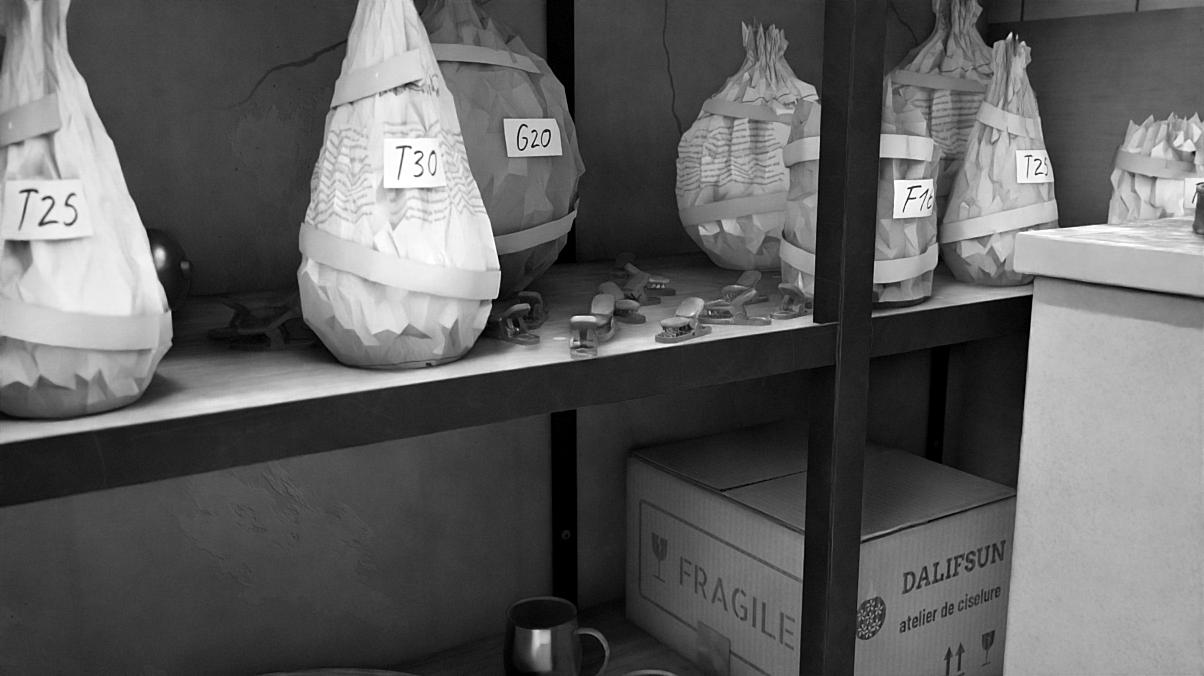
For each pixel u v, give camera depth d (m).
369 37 0.616
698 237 1.052
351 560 1.023
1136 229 0.828
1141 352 0.747
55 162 0.518
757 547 0.953
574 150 0.870
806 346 0.744
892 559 0.913
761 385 1.275
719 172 0.997
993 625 1.009
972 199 0.933
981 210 0.928
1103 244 0.751
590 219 1.106
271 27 0.902
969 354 1.467
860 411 0.780
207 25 0.874
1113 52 1.250
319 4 0.920
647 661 1.064
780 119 0.973
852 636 0.817
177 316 0.804
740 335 0.733
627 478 1.119
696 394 1.222
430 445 1.048
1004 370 1.423
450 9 0.832
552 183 0.834
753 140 0.985
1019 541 0.848
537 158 0.816
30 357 0.514
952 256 0.960
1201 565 0.728
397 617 1.060
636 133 1.119
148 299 0.552
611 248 1.126
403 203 0.608
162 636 0.937
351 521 1.016
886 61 1.298
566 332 0.743
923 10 1.318
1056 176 1.328
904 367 1.409
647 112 1.122
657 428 1.199
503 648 0.992
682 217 1.048
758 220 0.987
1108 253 0.748
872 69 0.730
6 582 0.861
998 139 0.927
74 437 0.497
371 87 0.613
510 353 0.678
